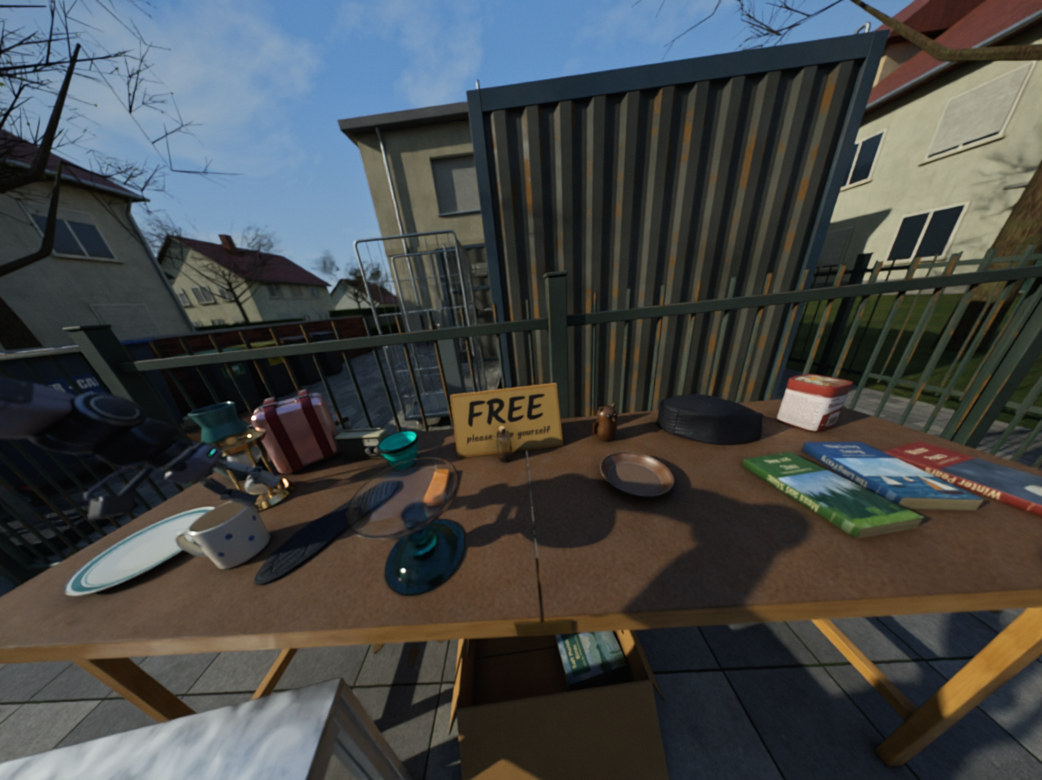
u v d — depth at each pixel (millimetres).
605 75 1351
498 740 585
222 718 377
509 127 1443
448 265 4436
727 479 527
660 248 1667
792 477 487
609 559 396
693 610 329
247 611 379
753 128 1439
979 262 1698
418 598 372
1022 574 324
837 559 363
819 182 1524
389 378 4572
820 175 1510
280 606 381
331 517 533
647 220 1606
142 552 500
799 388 653
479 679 788
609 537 431
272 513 572
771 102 1391
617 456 611
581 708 598
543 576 383
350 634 351
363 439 719
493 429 699
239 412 3541
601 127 1432
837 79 1356
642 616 334
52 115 3566
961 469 468
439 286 7583
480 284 4549
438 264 4418
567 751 581
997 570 331
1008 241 2617
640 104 1402
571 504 507
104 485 1078
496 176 1525
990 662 436
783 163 1489
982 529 381
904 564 348
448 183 6765
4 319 3530
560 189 1543
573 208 1579
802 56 1322
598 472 588
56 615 404
